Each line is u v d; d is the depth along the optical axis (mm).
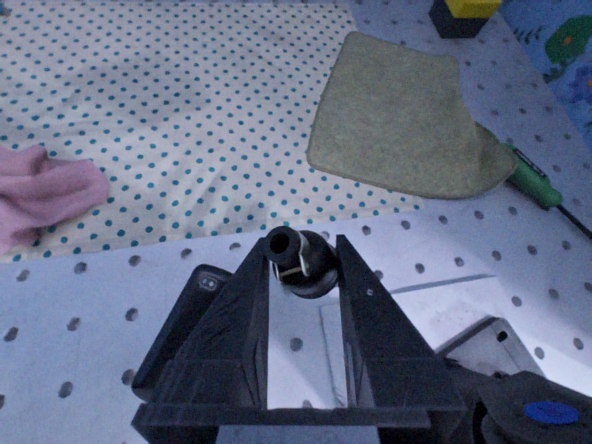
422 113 342
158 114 306
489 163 309
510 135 352
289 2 408
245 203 276
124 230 253
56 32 336
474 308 249
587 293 279
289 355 228
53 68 314
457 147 313
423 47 401
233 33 368
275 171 294
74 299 227
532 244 294
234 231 263
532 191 301
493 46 420
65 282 231
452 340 236
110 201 262
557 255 292
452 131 310
